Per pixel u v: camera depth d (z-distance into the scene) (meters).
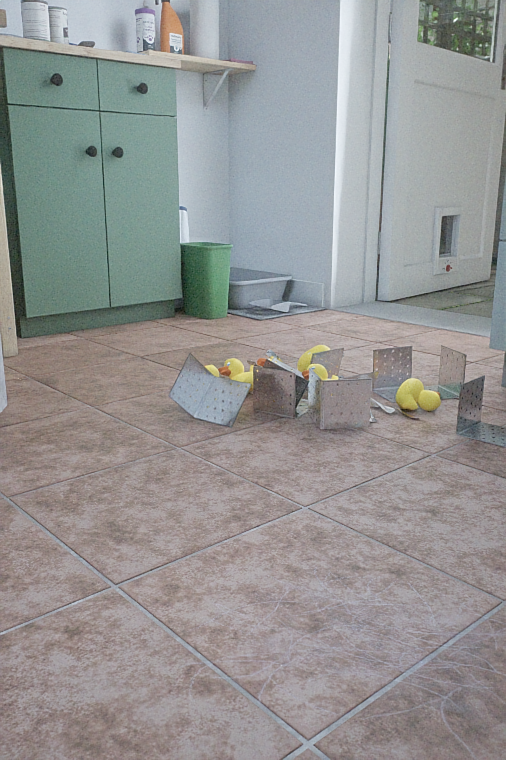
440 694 0.662
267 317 2.503
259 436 1.340
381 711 0.641
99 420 1.432
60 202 2.134
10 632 0.753
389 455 1.246
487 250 3.430
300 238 2.773
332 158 2.575
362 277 2.803
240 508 1.042
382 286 2.852
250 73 2.819
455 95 2.956
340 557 0.905
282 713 0.638
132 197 2.292
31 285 2.128
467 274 3.322
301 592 0.827
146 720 0.629
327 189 2.621
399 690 0.667
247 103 2.863
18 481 1.138
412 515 1.020
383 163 3.244
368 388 1.366
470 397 1.360
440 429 1.379
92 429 1.380
